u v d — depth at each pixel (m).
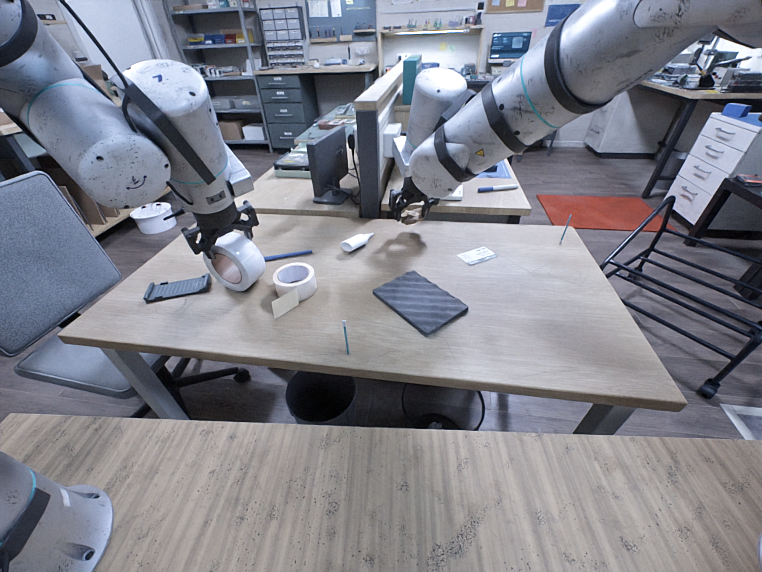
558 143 3.984
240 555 0.390
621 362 0.556
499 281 0.744
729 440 0.474
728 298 1.754
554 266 0.782
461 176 0.526
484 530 0.401
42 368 0.953
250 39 3.597
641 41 0.304
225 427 0.519
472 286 0.733
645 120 3.303
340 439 0.497
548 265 0.786
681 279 1.896
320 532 0.405
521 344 0.596
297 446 0.491
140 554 0.394
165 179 0.429
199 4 3.382
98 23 3.407
